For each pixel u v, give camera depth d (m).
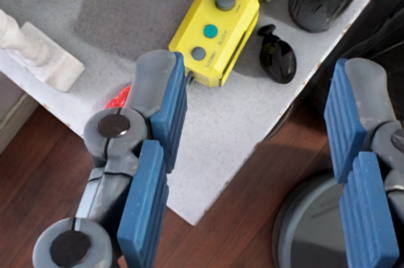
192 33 0.529
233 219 1.501
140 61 0.118
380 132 0.098
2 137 1.465
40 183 1.527
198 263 1.491
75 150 1.534
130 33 0.631
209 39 0.527
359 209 0.093
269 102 0.618
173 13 0.632
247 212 1.502
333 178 1.254
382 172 0.097
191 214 0.607
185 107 0.132
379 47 0.891
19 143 1.541
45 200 1.521
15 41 0.449
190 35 0.528
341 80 0.115
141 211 0.087
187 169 0.612
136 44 0.629
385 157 0.094
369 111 0.103
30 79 0.629
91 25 0.633
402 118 1.061
